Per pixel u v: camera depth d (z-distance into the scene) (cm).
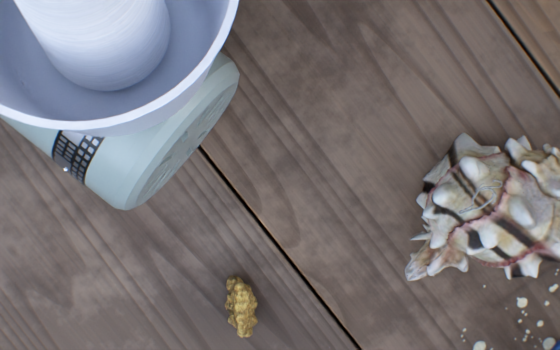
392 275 43.9
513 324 44.1
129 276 44.1
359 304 44.1
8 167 43.6
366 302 44.1
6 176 43.6
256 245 43.8
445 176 39.9
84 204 43.7
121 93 31.1
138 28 25.7
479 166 38.2
